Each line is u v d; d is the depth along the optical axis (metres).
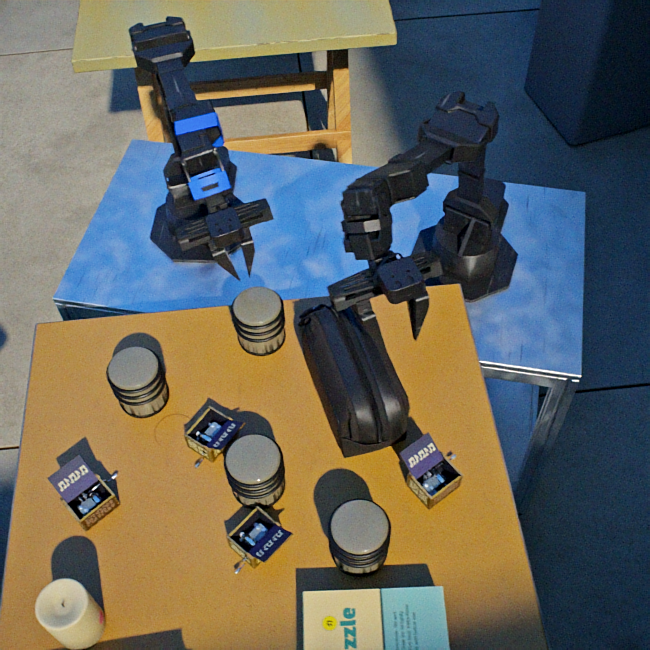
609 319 2.342
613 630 1.834
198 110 1.252
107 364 1.405
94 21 1.979
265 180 1.806
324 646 1.071
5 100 3.010
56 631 1.049
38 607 1.063
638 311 2.355
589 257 2.480
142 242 1.710
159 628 1.140
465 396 1.346
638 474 2.057
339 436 1.250
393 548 1.199
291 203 1.762
